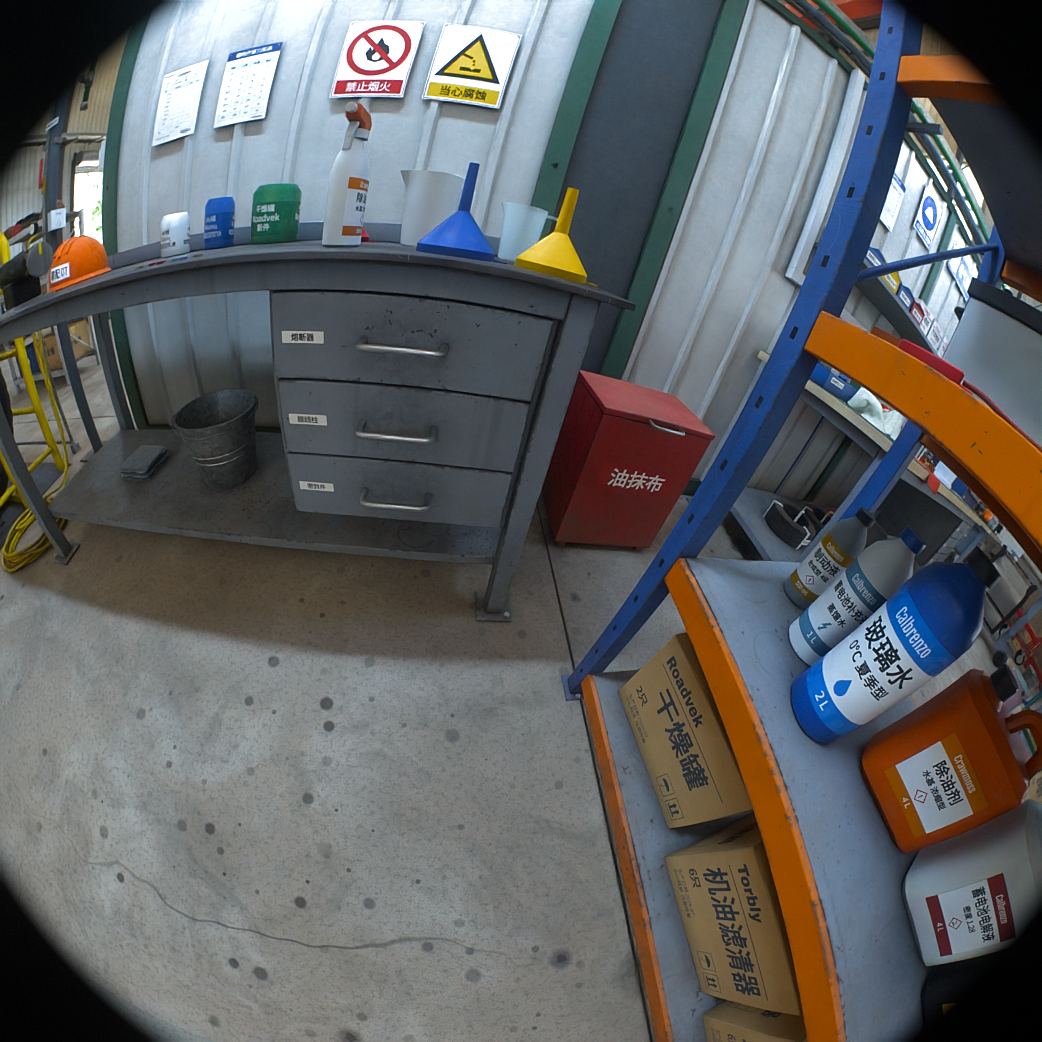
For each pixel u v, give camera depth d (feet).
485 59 1.627
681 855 1.516
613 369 4.334
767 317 3.954
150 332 2.648
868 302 3.651
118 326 2.356
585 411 3.554
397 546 2.876
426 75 1.699
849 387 3.503
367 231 2.558
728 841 1.391
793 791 0.905
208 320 2.920
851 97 1.281
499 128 2.236
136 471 2.368
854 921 0.457
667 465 3.632
